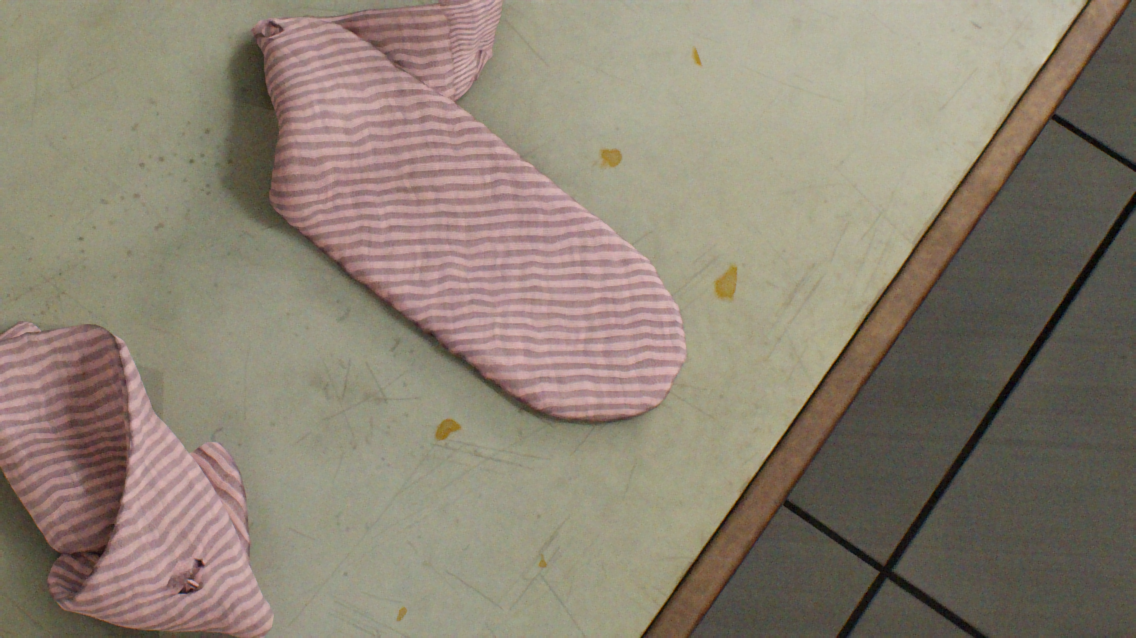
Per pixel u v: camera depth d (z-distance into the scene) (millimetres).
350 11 891
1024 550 1621
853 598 1607
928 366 1668
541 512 821
